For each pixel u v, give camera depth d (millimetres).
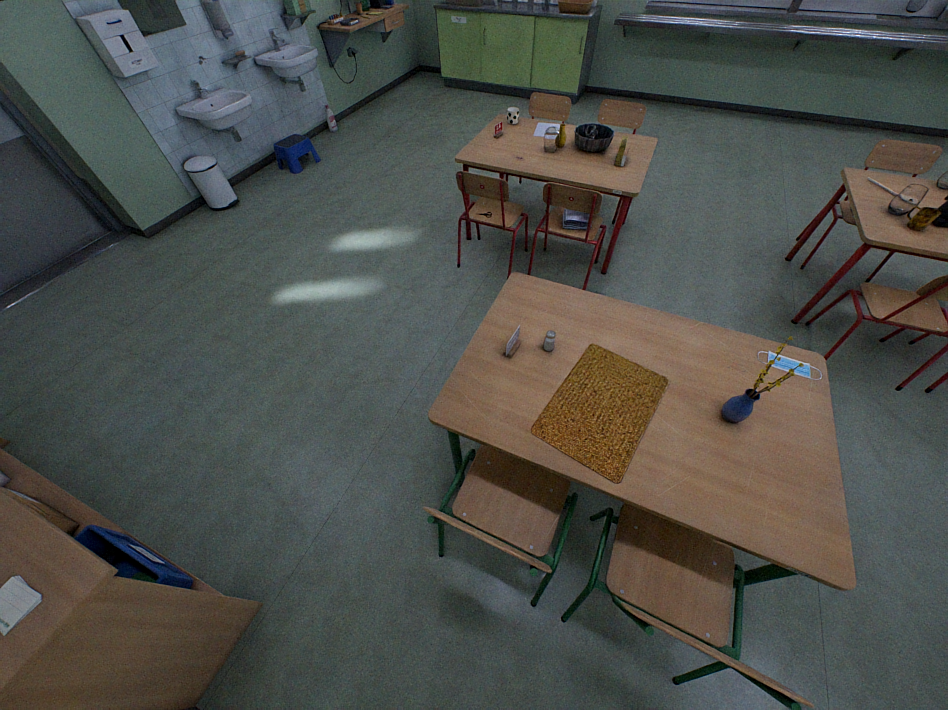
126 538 1439
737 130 4106
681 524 1012
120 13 2419
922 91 3745
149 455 1909
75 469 1871
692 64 4295
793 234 2938
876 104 3937
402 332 2389
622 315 1470
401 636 1435
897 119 3954
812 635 1412
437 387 2128
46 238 2784
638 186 2197
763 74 4118
